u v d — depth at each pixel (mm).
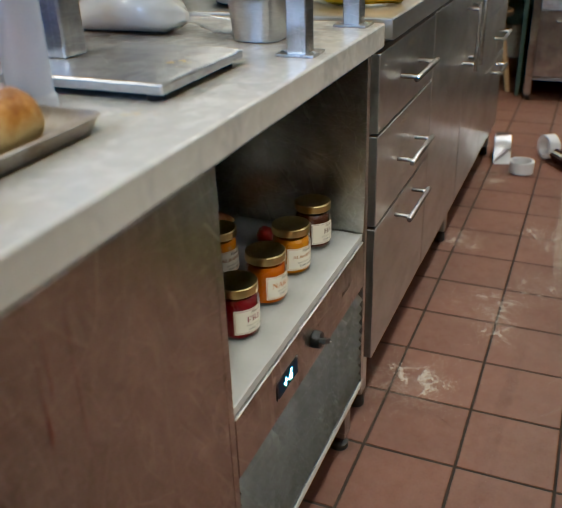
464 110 2323
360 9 1154
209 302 786
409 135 1628
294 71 892
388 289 1672
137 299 649
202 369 796
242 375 967
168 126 695
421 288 2186
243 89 817
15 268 468
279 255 1096
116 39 1127
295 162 1344
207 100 779
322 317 1186
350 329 1387
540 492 1440
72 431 588
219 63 870
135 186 582
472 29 2222
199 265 751
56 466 575
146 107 760
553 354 1861
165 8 1119
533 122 3672
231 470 920
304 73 890
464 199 2797
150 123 706
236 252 1202
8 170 584
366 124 1257
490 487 1456
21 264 473
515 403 1690
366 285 1534
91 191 547
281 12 1050
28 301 514
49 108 697
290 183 1368
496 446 1562
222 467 891
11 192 550
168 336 713
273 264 1094
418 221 1886
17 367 514
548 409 1667
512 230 2534
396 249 1687
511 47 4521
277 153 1351
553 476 1479
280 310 1114
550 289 2158
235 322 1023
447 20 1832
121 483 672
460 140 2342
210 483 864
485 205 2738
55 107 694
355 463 1531
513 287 2175
